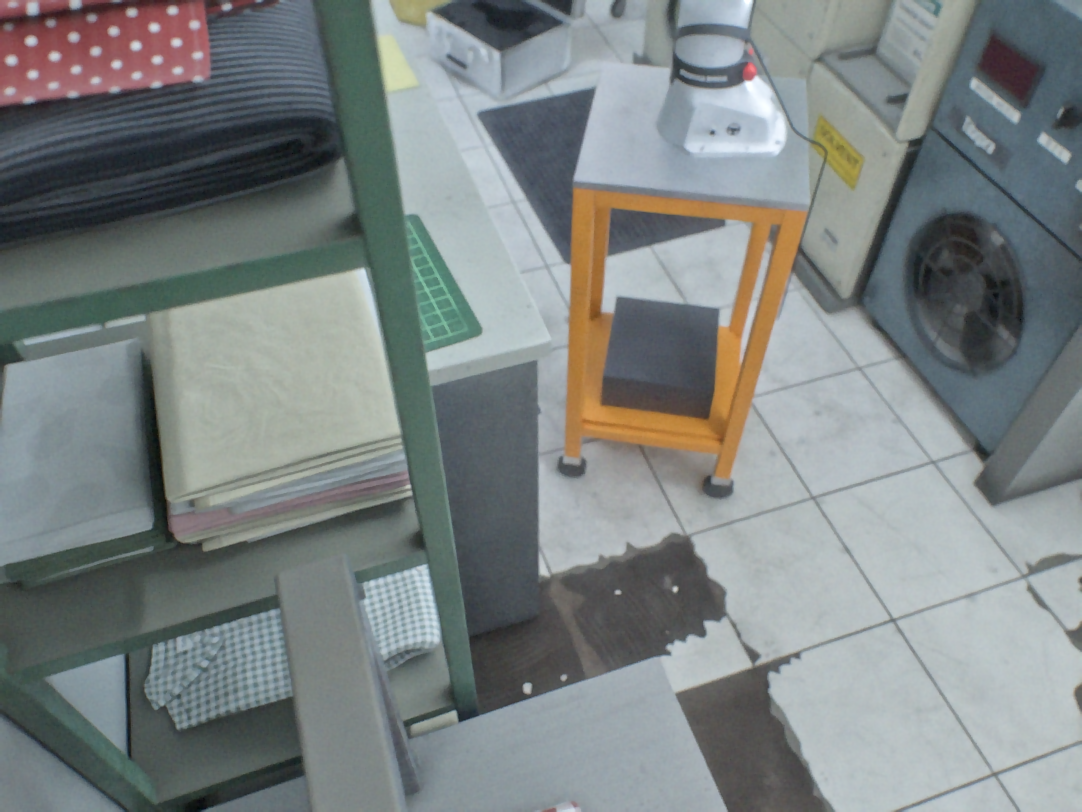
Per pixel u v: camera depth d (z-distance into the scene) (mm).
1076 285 1732
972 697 1769
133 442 728
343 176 489
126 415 746
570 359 1782
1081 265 1710
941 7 1839
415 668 971
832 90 2250
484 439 1351
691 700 1768
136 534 680
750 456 2154
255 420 694
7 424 740
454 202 1430
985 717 1743
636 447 2172
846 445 2176
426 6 3464
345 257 461
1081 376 1720
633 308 2031
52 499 692
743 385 1753
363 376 724
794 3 2316
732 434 1874
